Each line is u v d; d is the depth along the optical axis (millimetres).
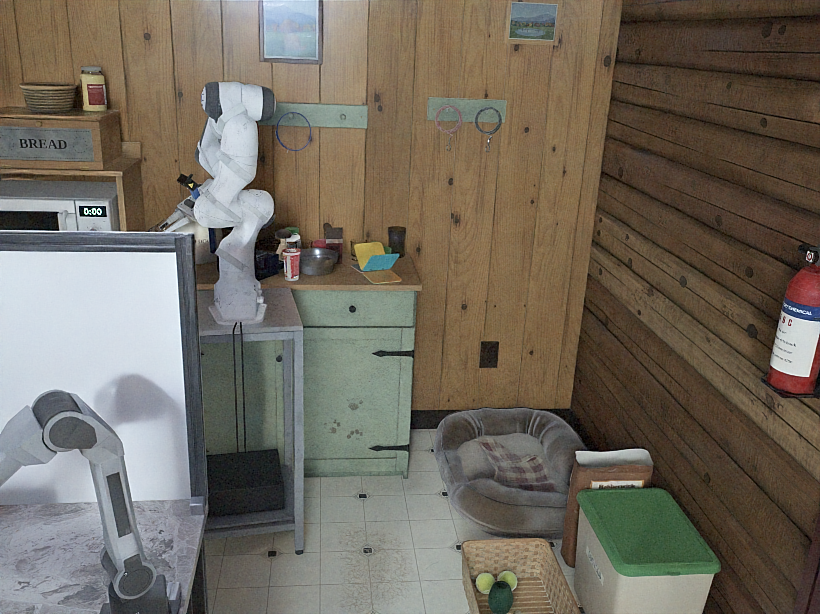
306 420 2948
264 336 2325
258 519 2568
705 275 2362
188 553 1426
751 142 2083
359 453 3024
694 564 2113
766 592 1997
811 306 1672
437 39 2934
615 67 3047
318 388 2907
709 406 2292
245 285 2375
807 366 1716
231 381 2858
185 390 1472
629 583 2106
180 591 1329
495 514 2709
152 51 2837
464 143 3083
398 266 3005
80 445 1019
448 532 2787
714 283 2296
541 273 3314
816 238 1804
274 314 2425
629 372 2890
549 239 3264
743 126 2127
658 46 2657
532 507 2708
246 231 2354
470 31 2937
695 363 2379
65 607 1281
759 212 2037
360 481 3078
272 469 2681
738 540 2131
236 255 2352
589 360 3320
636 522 2286
